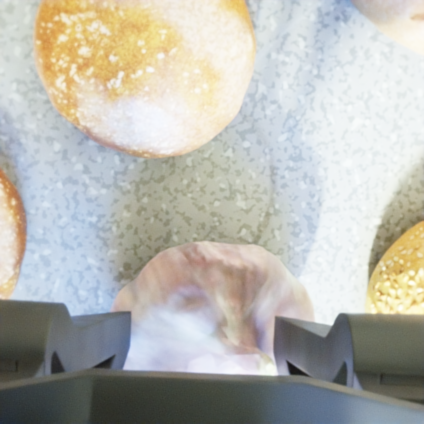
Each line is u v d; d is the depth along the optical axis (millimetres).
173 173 243
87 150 236
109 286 249
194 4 214
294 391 105
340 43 242
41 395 105
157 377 104
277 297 224
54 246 242
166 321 218
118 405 105
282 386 104
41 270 243
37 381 105
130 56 212
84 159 237
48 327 146
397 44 246
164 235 248
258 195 250
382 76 248
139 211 244
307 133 248
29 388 105
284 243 256
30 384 104
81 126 224
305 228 256
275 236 255
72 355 162
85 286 247
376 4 221
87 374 105
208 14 215
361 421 105
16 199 228
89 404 105
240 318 214
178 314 216
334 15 240
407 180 259
